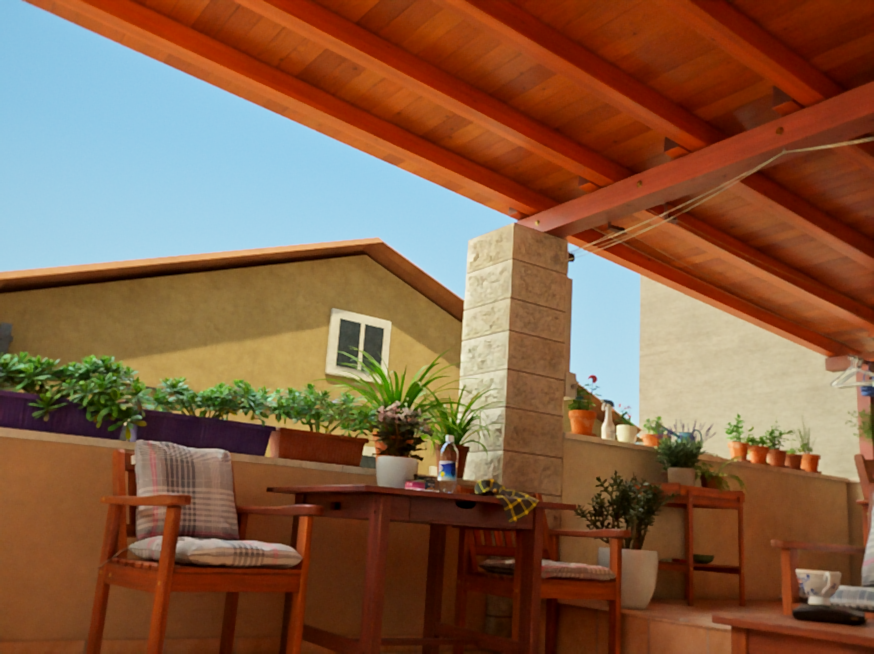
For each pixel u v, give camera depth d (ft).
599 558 14.310
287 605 12.097
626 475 17.357
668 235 18.481
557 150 14.888
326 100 14.734
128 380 12.106
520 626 11.301
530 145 14.776
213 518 11.061
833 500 21.459
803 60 12.135
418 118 15.199
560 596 12.421
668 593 17.528
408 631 14.124
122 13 12.870
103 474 11.759
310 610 13.191
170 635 11.940
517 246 16.542
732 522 19.056
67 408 11.708
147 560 10.193
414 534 14.479
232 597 11.447
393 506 10.394
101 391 11.492
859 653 5.656
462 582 13.337
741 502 17.060
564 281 17.097
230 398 12.746
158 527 10.528
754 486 19.712
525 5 11.868
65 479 11.472
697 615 13.534
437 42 12.963
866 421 22.490
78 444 11.629
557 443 16.328
